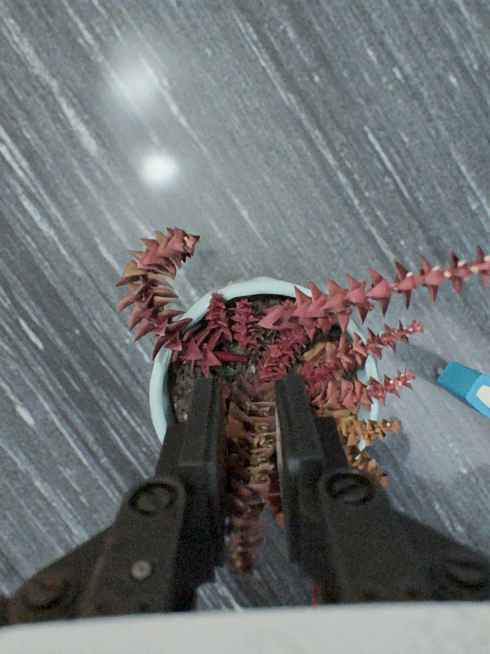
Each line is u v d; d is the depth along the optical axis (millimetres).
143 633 57
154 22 232
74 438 261
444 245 252
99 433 261
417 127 243
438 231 251
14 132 237
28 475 264
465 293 256
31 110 236
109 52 233
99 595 70
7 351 253
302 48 236
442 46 238
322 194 246
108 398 259
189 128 239
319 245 250
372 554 74
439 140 244
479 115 243
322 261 251
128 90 236
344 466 103
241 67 236
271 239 249
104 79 235
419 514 275
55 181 241
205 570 95
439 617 57
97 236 246
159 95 237
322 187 246
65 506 267
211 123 239
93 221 245
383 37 236
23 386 256
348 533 79
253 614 59
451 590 74
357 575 71
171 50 234
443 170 246
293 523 101
